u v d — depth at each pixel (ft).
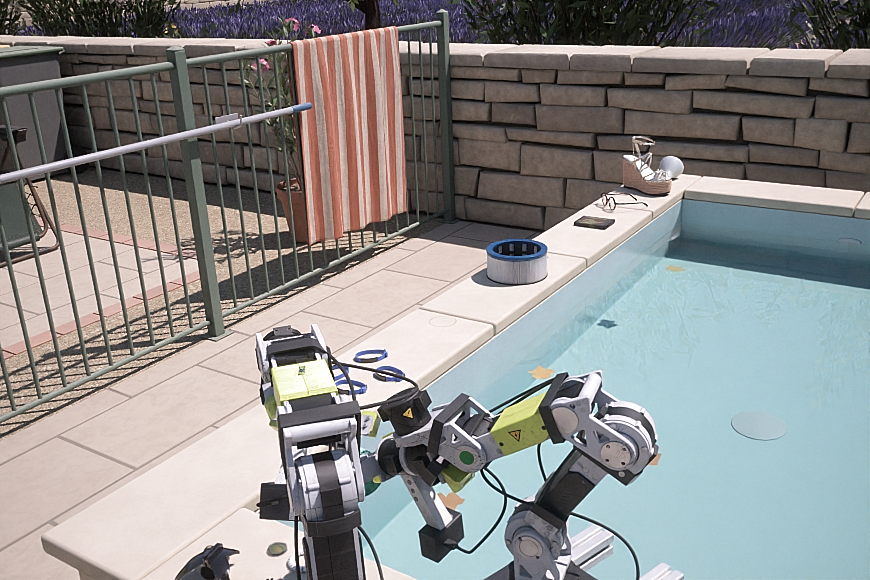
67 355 11.471
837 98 12.239
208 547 4.663
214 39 20.015
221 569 4.498
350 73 13.160
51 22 30.972
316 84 12.593
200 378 10.650
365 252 14.953
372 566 4.607
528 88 14.818
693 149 13.556
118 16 30.299
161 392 10.344
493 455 3.726
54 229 15.886
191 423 9.606
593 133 14.457
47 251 15.661
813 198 10.745
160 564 4.725
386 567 4.599
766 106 12.774
